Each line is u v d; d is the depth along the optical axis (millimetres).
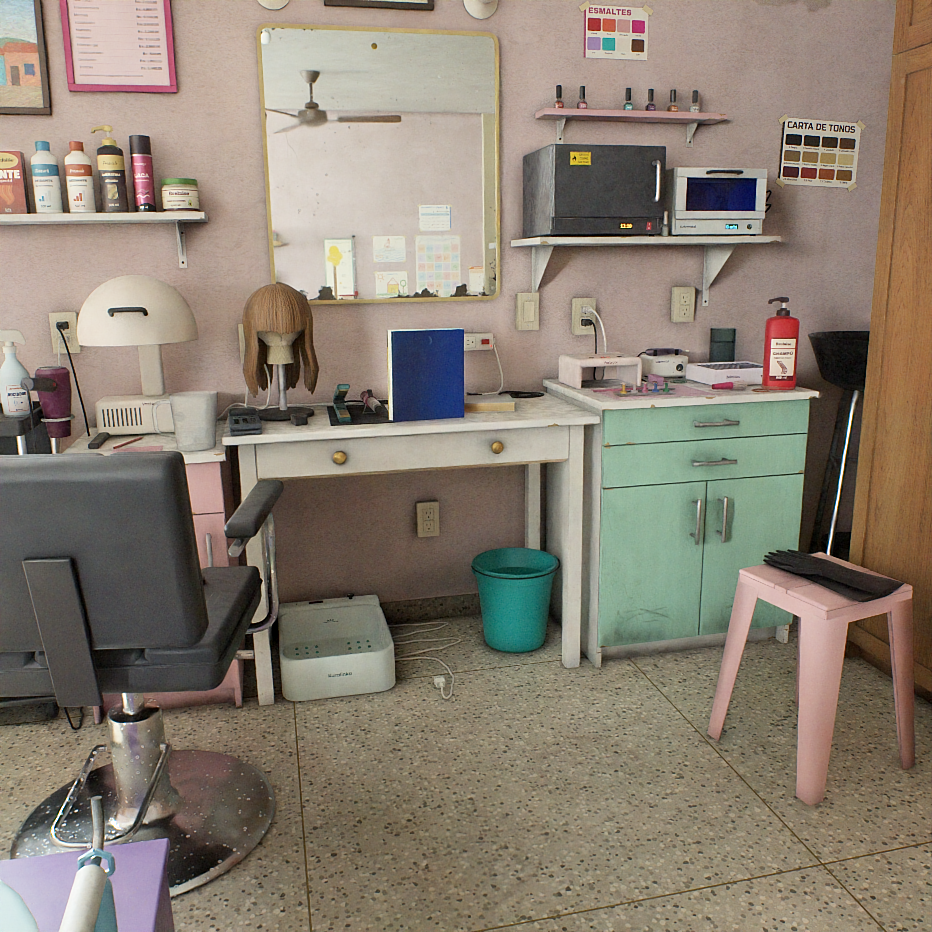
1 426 2050
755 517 2515
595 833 1788
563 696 2364
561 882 1646
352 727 2220
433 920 1554
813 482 3127
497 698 2359
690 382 2665
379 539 2799
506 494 2864
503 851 1737
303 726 2228
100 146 2357
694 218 2526
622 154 2371
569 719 2243
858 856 1697
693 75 2688
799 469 2513
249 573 1919
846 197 2902
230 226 2482
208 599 1768
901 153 2181
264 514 1643
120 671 1549
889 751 2063
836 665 1841
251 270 2522
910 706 1966
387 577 2835
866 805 1859
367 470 2255
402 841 1773
